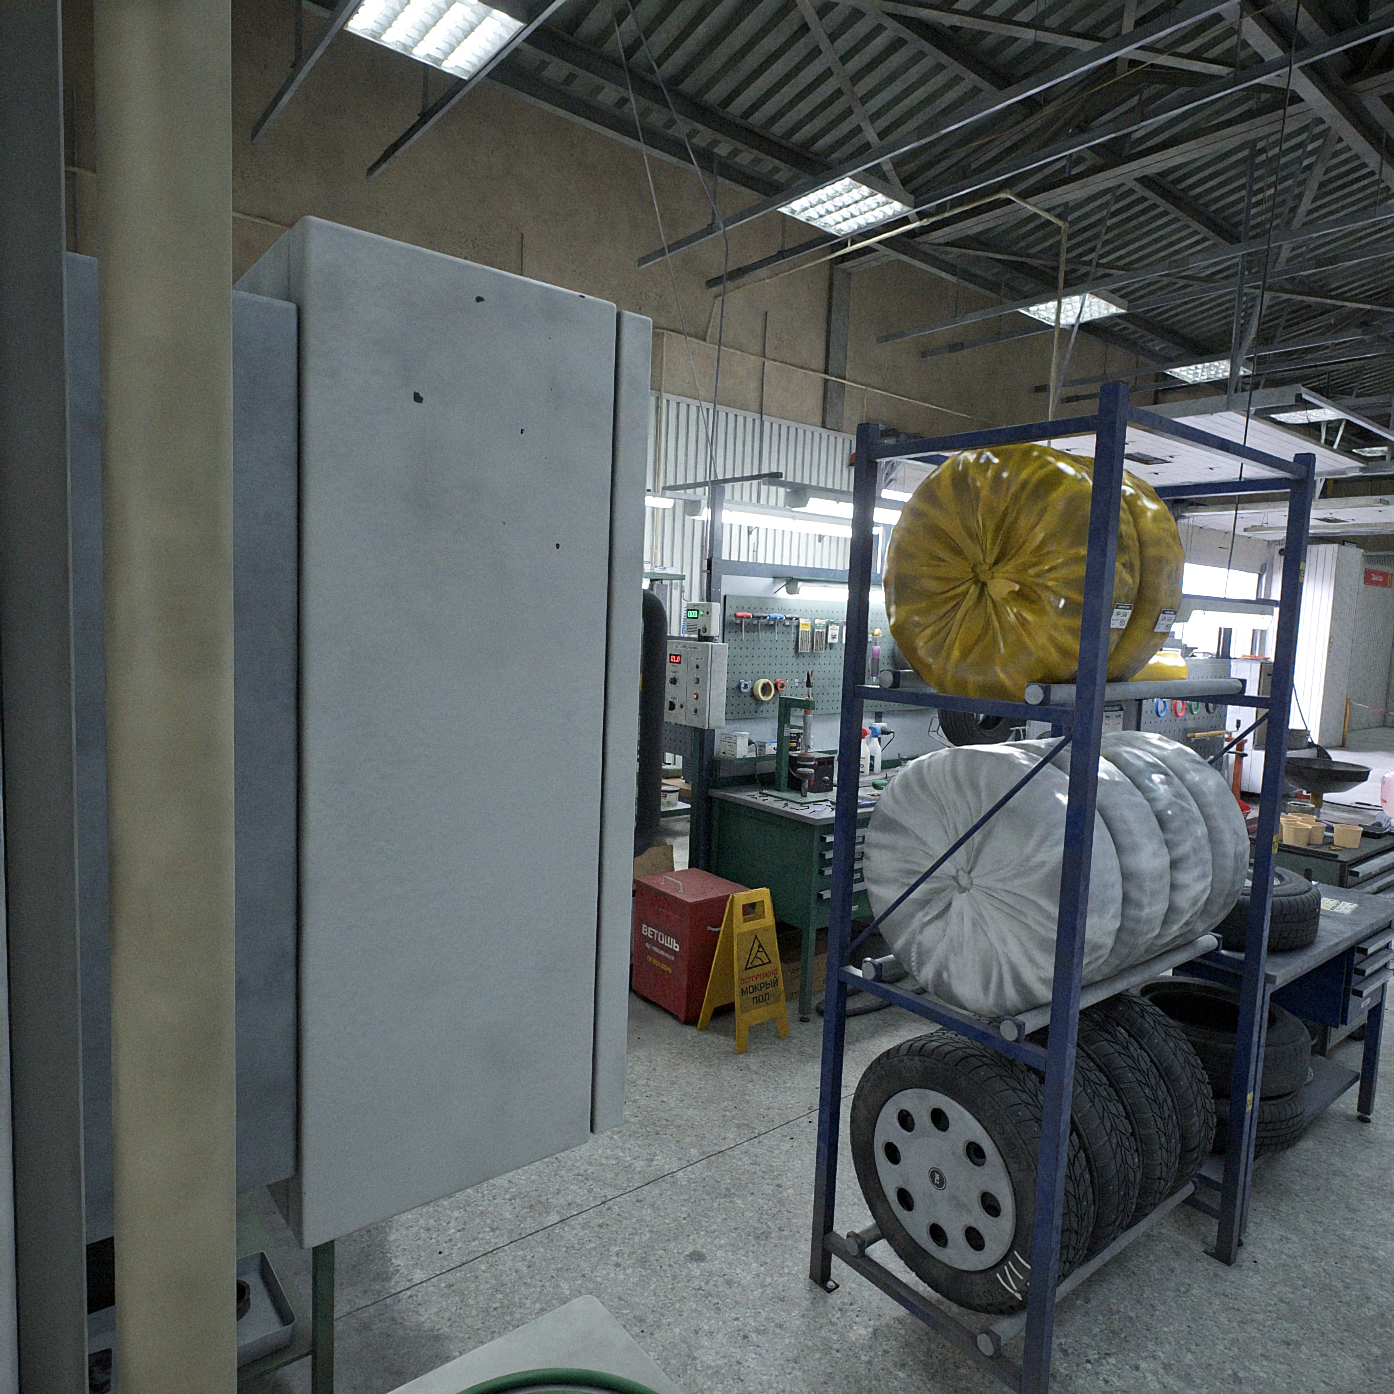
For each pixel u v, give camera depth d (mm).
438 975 377
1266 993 2520
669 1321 2232
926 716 5312
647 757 479
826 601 4686
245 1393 1982
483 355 363
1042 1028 2300
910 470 8717
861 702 2250
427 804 367
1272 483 2380
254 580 322
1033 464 1920
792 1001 4109
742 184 6426
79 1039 217
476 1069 392
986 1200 2086
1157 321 10837
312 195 5489
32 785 206
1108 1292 2391
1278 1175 2940
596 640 408
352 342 332
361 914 354
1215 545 13253
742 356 7648
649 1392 751
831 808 3980
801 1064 3536
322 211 5531
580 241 6619
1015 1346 2199
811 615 4628
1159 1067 2375
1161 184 8083
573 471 393
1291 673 2369
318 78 5448
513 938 397
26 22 192
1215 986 3150
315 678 335
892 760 5125
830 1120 2329
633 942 4227
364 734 348
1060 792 1968
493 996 394
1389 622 17879
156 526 190
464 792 376
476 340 361
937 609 2145
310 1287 2293
